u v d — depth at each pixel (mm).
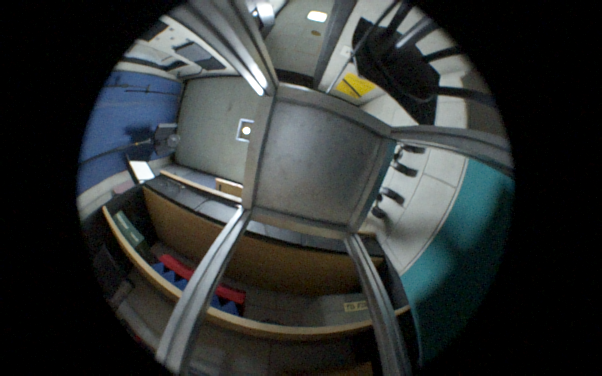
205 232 432
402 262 389
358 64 211
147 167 614
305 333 169
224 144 1527
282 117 312
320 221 435
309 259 466
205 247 472
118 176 487
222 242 242
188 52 387
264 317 430
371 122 273
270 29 740
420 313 144
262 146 321
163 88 686
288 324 422
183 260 516
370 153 342
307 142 337
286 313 482
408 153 512
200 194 513
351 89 943
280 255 459
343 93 1102
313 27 796
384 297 179
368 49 176
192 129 1412
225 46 66
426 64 132
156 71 421
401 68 175
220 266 187
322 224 422
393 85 220
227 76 1132
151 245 432
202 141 1495
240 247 451
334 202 406
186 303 95
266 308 482
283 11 601
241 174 1692
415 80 182
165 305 222
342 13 147
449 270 140
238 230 290
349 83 847
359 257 303
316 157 353
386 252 510
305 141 336
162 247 489
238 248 454
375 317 149
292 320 448
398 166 505
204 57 550
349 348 284
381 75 223
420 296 195
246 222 344
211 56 579
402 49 94
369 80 236
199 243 465
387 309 150
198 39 289
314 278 527
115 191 409
